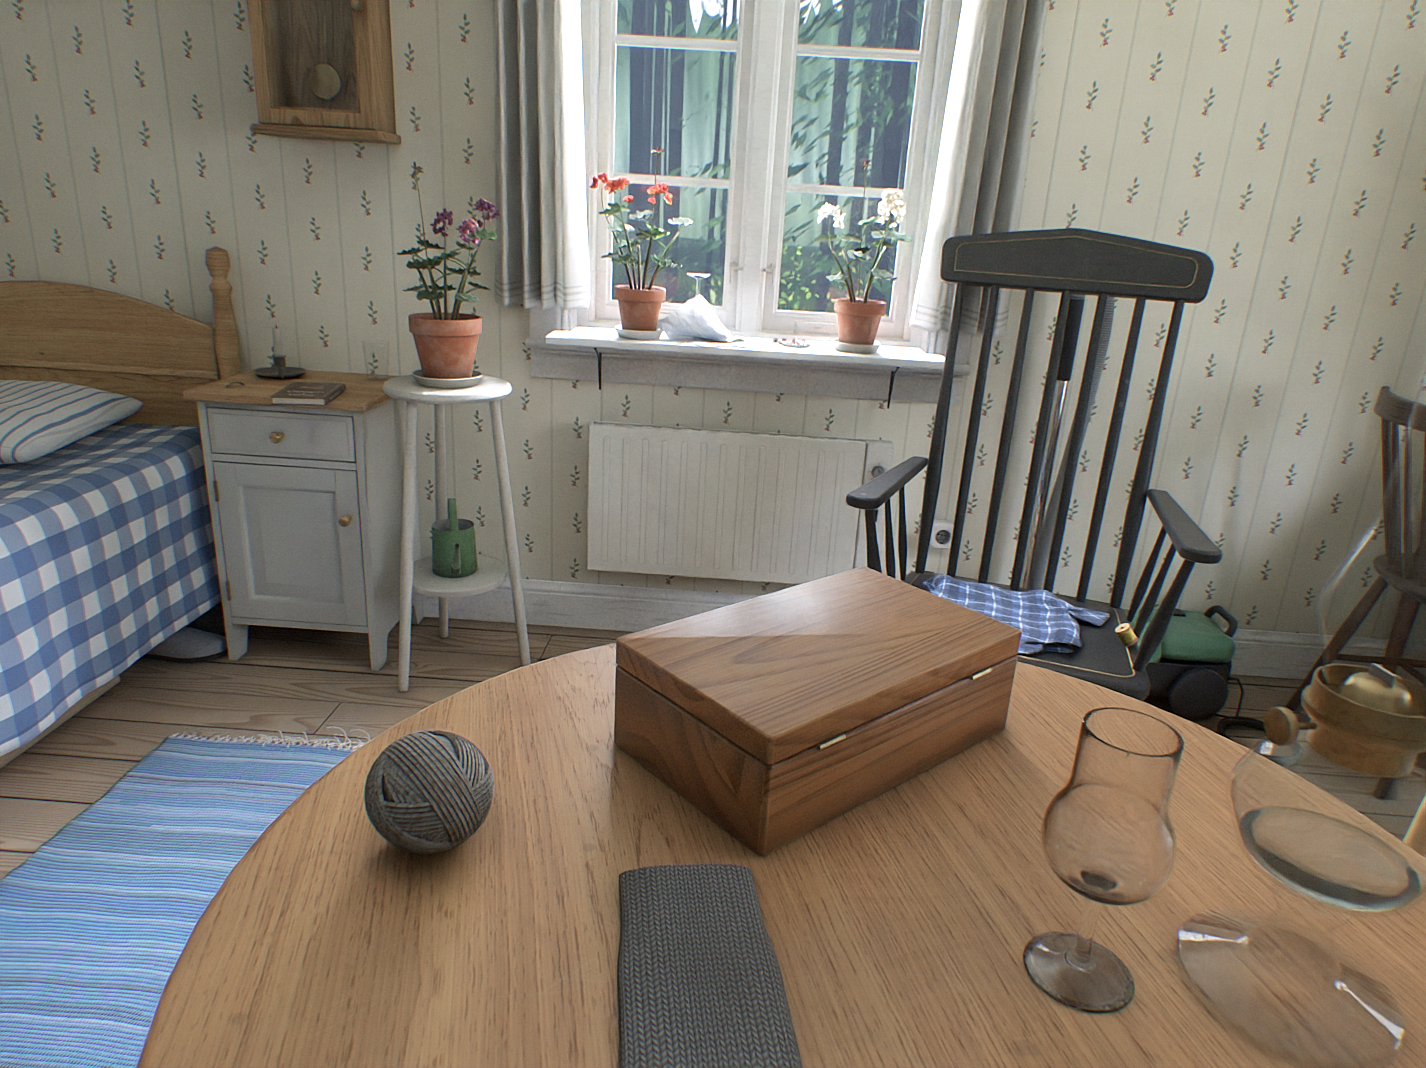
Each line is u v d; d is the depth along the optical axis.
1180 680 2.294
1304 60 2.115
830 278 2.235
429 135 2.252
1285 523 2.462
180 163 2.299
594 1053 0.460
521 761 0.695
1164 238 2.250
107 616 1.937
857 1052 0.469
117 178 2.317
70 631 1.842
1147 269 1.954
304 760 1.946
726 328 2.479
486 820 0.627
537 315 2.362
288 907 0.541
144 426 2.370
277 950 0.510
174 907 1.534
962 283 2.073
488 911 0.547
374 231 2.330
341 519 2.171
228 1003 0.476
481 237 2.033
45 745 1.954
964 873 0.603
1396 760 0.451
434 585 2.215
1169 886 0.602
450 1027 0.470
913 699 0.671
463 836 0.576
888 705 0.652
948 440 2.433
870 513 1.692
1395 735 0.443
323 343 2.426
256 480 2.187
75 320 2.375
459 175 2.278
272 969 0.498
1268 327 2.305
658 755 0.677
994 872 0.606
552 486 2.523
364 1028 0.466
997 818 0.661
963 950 0.539
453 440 2.494
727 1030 0.466
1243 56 2.118
